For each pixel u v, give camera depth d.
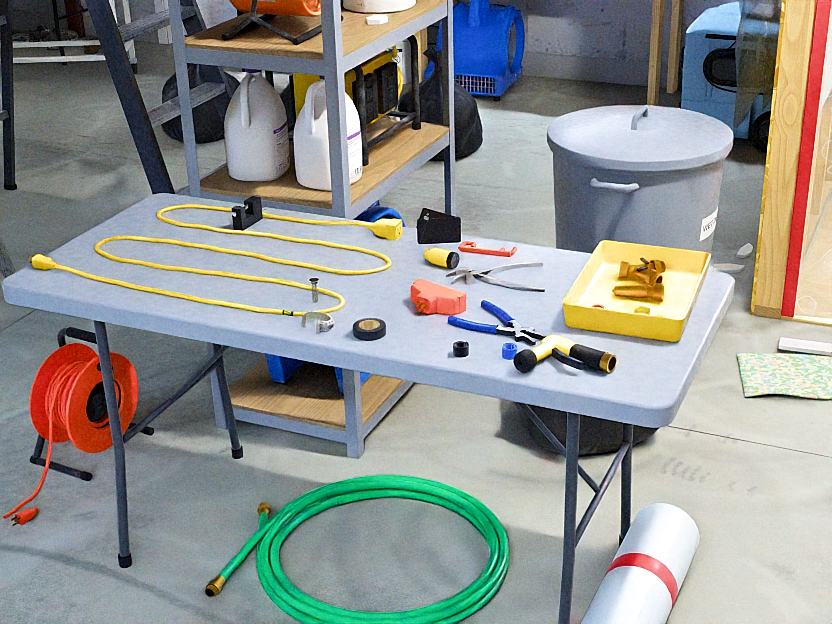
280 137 3.230
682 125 3.646
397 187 5.322
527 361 2.259
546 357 2.333
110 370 2.795
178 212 3.068
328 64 2.919
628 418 2.186
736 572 2.908
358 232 2.919
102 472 3.366
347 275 2.697
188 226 2.972
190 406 3.676
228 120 3.211
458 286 2.630
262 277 2.677
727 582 2.876
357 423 3.346
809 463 3.315
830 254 4.530
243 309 2.556
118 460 2.892
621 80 6.680
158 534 3.103
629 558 2.726
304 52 2.947
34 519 3.176
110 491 3.282
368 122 3.403
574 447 2.357
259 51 2.986
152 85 6.907
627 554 2.746
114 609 2.846
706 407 3.593
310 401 3.505
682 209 3.538
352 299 2.586
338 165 3.024
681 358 2.315
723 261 4.528
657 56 6.022
